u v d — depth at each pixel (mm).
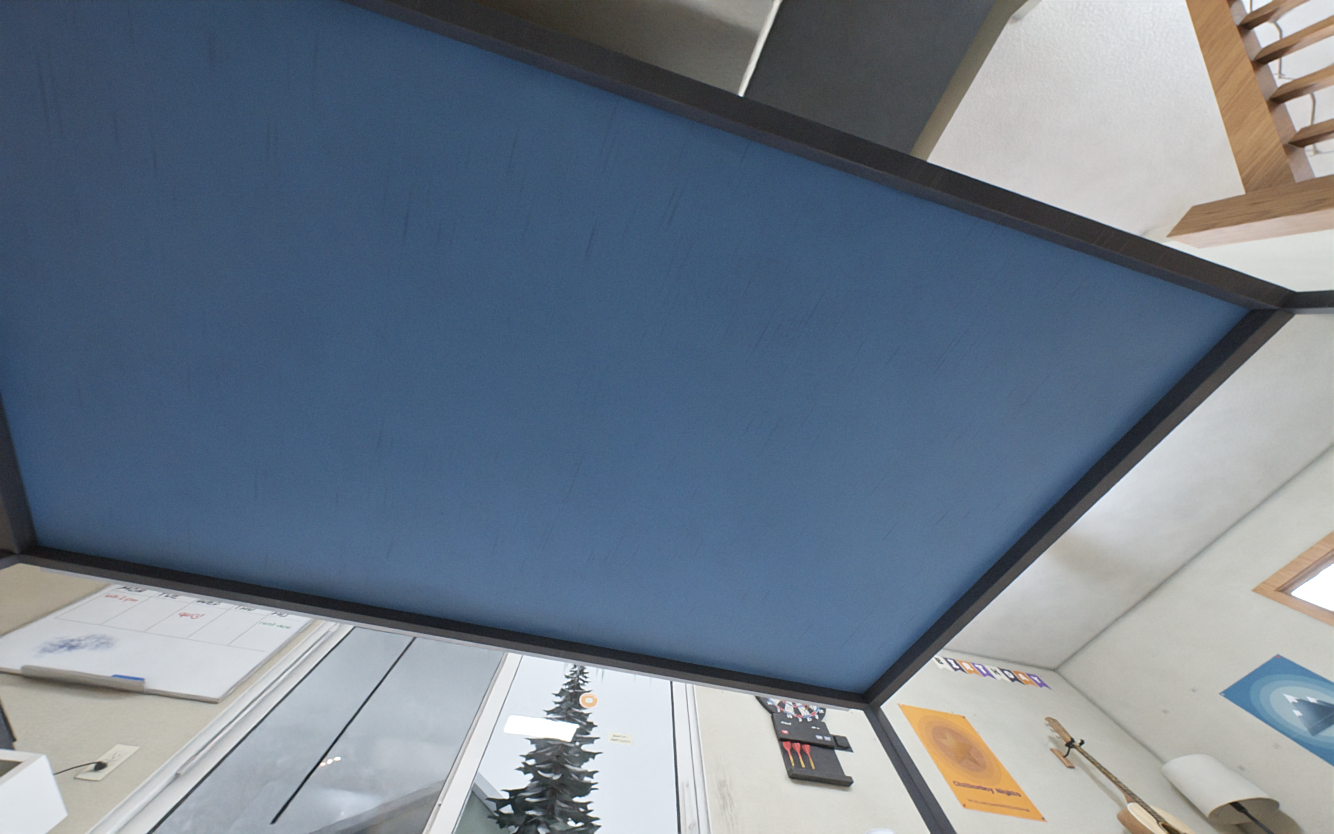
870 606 931
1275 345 2228
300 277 631
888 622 952
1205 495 2638
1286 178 668
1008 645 3227
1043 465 777
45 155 563
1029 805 2094
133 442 749
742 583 900
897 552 865
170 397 712
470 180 578
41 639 1669
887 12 3457
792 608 932
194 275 629
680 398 717
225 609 2002
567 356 684
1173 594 2885
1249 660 2480
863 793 1933
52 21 505
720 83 614
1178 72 1733
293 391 709
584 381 703
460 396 714
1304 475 2549
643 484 791
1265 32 1680
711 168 573
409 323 661
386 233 606
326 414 727
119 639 1745
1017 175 1889
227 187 580
